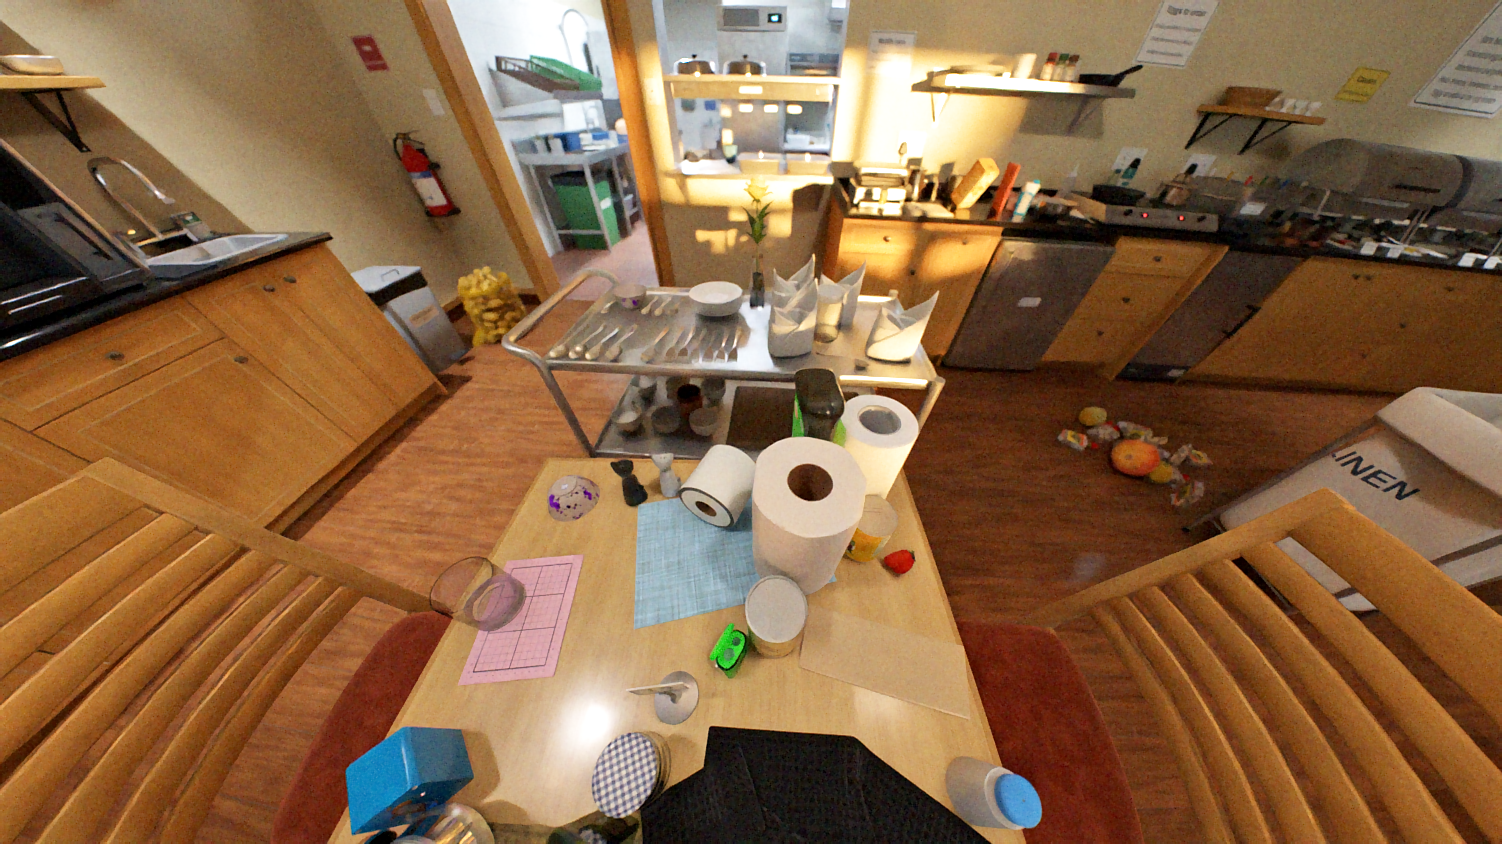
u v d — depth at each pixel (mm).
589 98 3334
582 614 507
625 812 305
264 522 1215
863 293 1906
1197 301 1738
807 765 387
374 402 1583
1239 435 1795
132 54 1118
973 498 1495
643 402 1168
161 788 400
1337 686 362
